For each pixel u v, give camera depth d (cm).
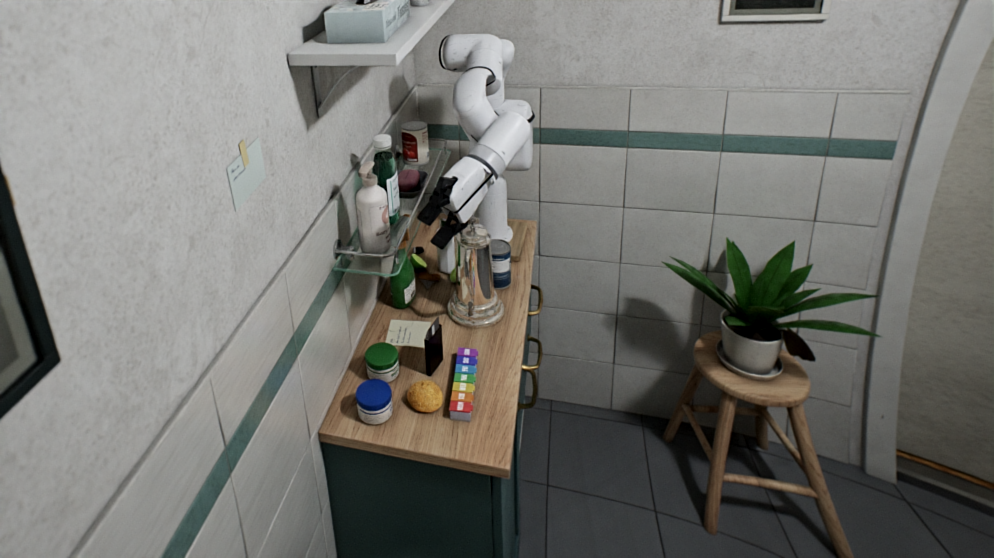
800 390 172.2
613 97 185.5
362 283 152.7
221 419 91.2
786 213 182.6
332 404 133.6
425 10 135.9
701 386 210.5
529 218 207.3
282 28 108.9
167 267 79.5
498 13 187.6
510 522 153.1
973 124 173.3
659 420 218.7
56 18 61.3
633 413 222.1
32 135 58.9
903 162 170.8
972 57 158.1
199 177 85.7
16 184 57.4
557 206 202.9
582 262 207.3
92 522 68.6
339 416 130.4
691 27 173.5
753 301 178.0
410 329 153.5
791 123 173.7
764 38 169.1
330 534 136.1
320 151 127.1
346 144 141.9
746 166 181.2
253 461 101.1
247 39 97.3
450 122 203.5
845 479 201.3
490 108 130.5
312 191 123.7
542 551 181.2
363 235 131.5
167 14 78.0
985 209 179.9
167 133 78.7
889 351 187.9
